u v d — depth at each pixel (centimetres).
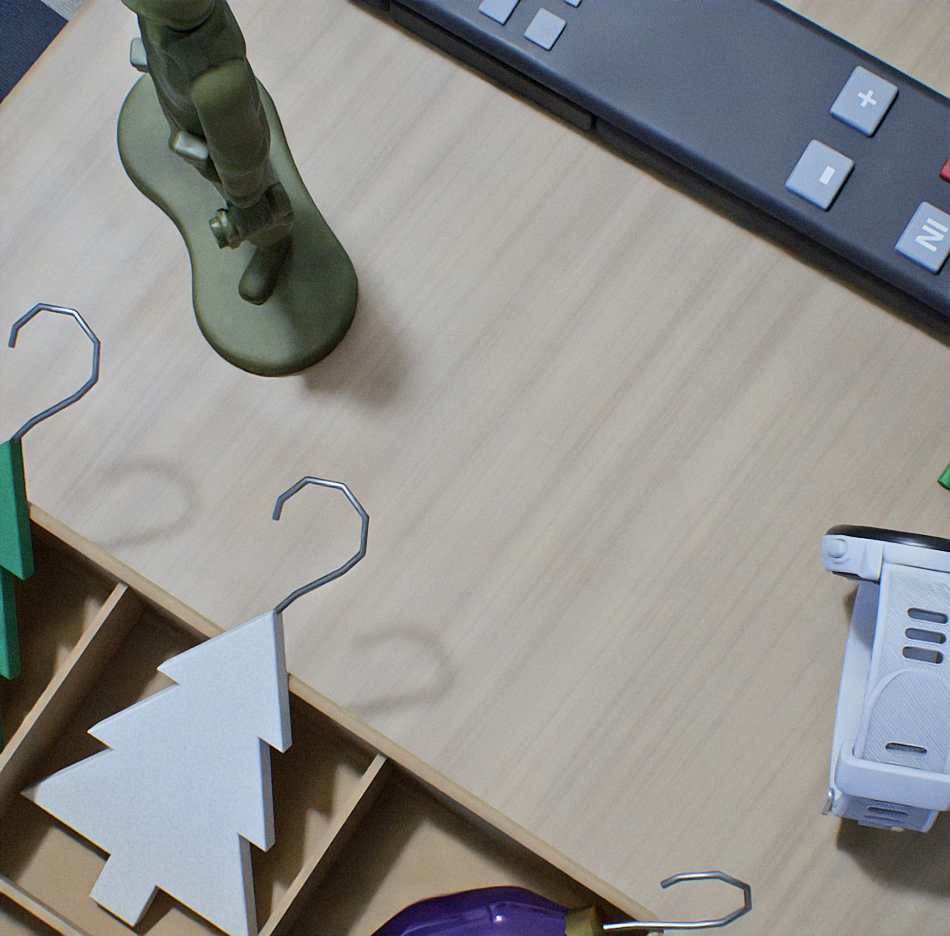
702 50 63.4
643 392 63.9
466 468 63.6
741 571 63.0
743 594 62.9
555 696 62.5
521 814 61.9
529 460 63.6
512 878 61.3
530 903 57.5
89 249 64.8
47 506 63.6
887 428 63.6
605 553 63.1
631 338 64.2
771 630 62.7
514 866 61.4
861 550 58.0
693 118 63.1
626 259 64.6
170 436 63.9
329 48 65.8
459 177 65.1
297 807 61.7
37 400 64.1
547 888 61.3
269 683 58.0
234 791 58.9
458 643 62.8
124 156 64.7
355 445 63.8
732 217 64.8
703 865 61.6
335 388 64.0
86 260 64.8
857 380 63.9
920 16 65.7
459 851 61.5
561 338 64.2
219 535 63.4
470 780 62.1
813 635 62.7
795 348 64.1
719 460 63.6
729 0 63.7
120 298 64.6
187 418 63.9
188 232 64.3
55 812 60.5
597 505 63.4
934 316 63.1
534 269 64.6
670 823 61.8
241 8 66.0
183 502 63.5
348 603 63.0
